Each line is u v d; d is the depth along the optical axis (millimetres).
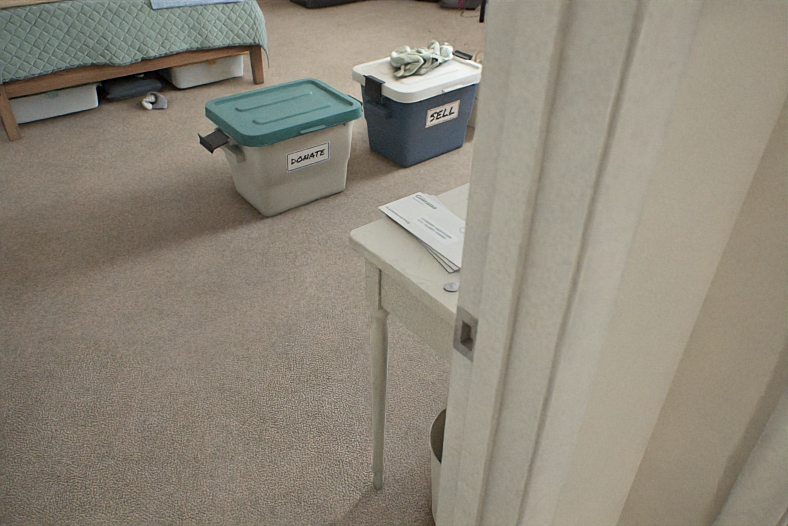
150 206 2657
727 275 739
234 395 1834
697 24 425
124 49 3200
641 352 720
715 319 772
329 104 2573
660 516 967
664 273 648
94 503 1553
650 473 951
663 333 738
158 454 1668
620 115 434
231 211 2640
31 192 2726
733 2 470
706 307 775
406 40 4543
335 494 1582
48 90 3111
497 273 572
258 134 2318
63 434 1715
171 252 2396
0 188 2746
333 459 1664
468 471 743
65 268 2303
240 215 2616
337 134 2572
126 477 1611
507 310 580
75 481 1601
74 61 3092
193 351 1975
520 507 708
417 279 1065
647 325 690
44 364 1920
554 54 444
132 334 2031
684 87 485
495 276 576
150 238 2468
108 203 2669
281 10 5089
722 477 850
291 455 1672
